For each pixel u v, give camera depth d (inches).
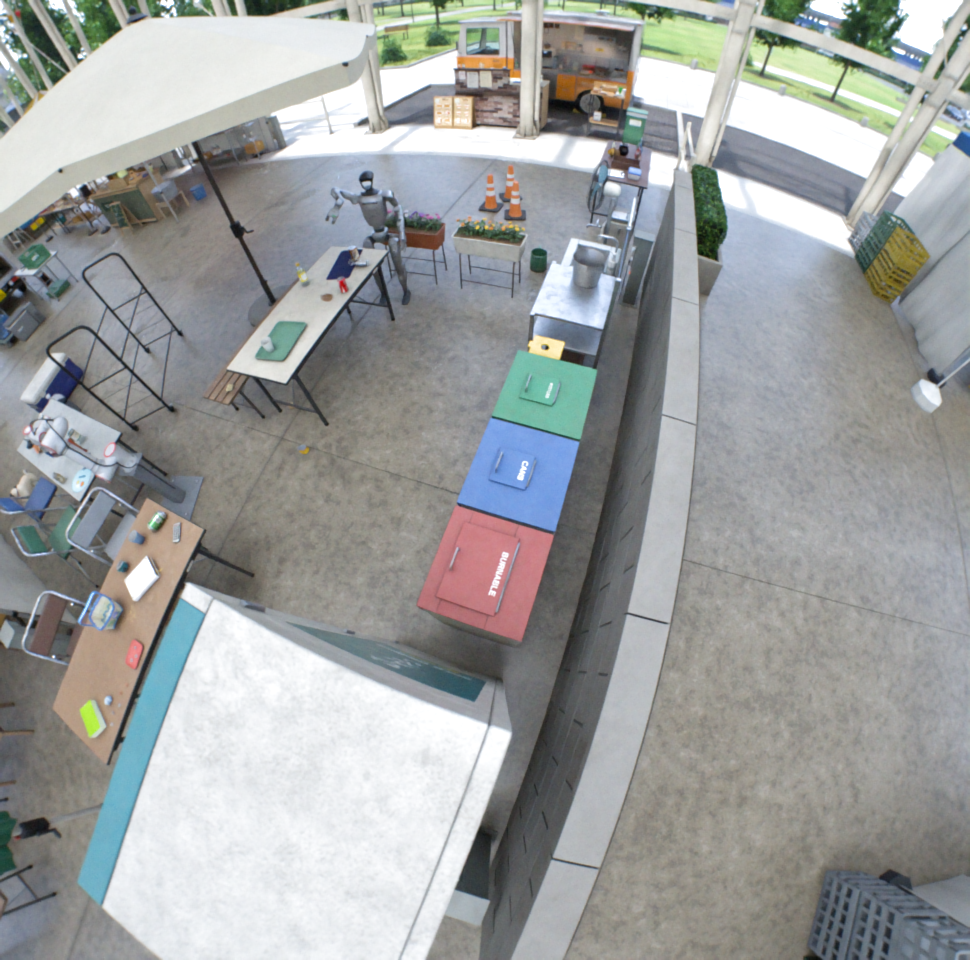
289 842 18.65
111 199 195.21
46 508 90.81
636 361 113.51
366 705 23.20
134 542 71.92
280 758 21.33
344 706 23.14
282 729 22.25
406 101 295.35
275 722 22.44
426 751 21.90
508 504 67.85
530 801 59.61
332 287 109.39
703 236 126.69
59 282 184.36
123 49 45.85
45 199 43.38
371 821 19.69
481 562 63.16
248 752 21.35
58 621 67.42
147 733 21.21
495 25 211.27
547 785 53.55
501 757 21.71
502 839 68.33
